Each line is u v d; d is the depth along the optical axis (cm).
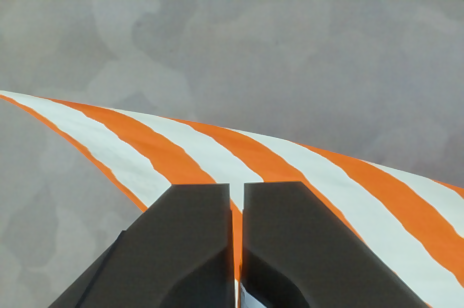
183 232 19.1
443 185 34.6
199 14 41.6
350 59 40.0
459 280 28.4
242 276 19.1
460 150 38.9
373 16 39.9
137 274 18.1
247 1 41.1
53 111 31.5
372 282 17.6
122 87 42.3
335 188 31.7
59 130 29.1
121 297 17.5
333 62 40.2
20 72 43.4
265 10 40.9
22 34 43.5
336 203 30.7
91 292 17.7
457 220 31.9
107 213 42.3
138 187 26.2
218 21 41.4
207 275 18.5
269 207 19.8
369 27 39.9
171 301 17.8
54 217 42.9
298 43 40.6
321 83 40.3
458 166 38.9
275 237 18.9
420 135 39.3
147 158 29.0
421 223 31.0
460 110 39.0
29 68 43.3
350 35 40.1
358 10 40.0
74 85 42.8
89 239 42.5
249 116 41.0
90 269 18.2
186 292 18.1
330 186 31.7
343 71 40.1
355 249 18.5
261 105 40.9
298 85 40.5
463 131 38.9
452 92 39.1
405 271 28.1
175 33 41.8
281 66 40.7
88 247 42.5
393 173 34.4
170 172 28.5
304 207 19.7
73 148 42.8
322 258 18.3
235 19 41.2
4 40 43.7
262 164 31.7
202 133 33.4
